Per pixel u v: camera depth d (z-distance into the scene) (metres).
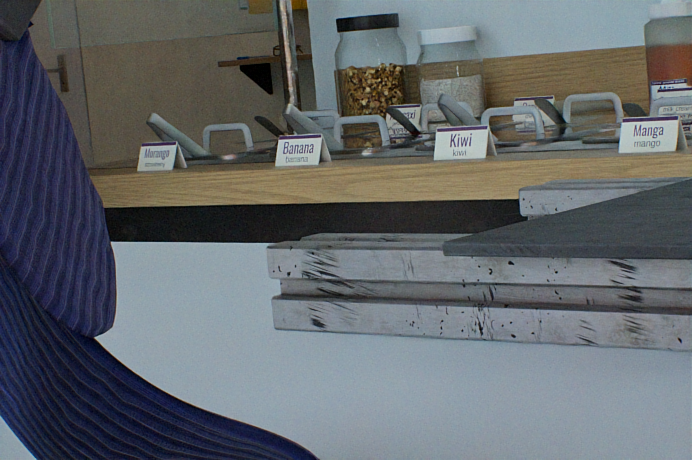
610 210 0.729
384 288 0.736
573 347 0.669
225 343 0.752
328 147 2.002
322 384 0.642
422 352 0.688
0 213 0.400
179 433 0.431
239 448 0.432
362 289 0.744
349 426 0.568
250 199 1.894
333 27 2.687
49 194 0.425
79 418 0.446
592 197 0.897
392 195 1.777
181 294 0.918
